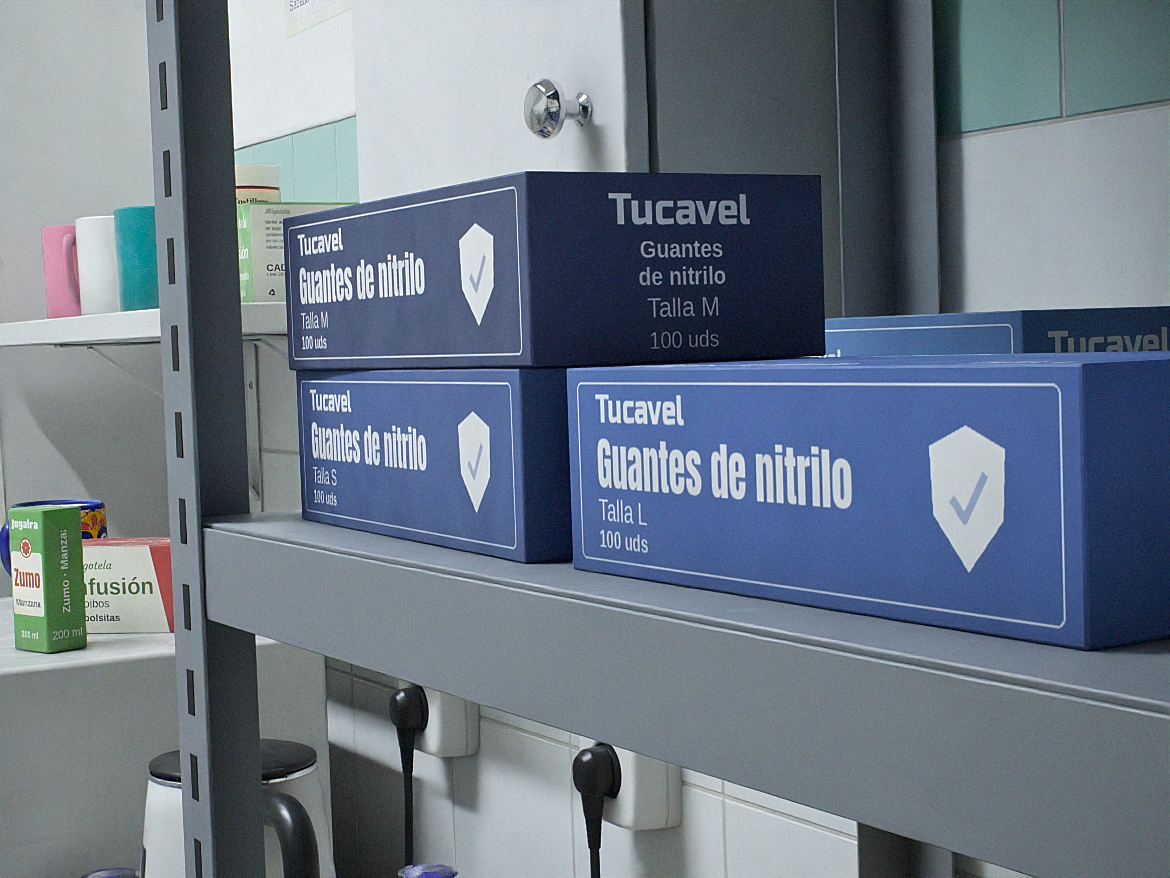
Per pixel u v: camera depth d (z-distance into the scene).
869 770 0.456
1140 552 0.448
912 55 1.061
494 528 0.671
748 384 0.544
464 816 1.623
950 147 1.060
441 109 1.250
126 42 2.043
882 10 1.074
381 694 1.754
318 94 1.801
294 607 0.762
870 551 0.503
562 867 1.482
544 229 0.648
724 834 1.291
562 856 1.481
